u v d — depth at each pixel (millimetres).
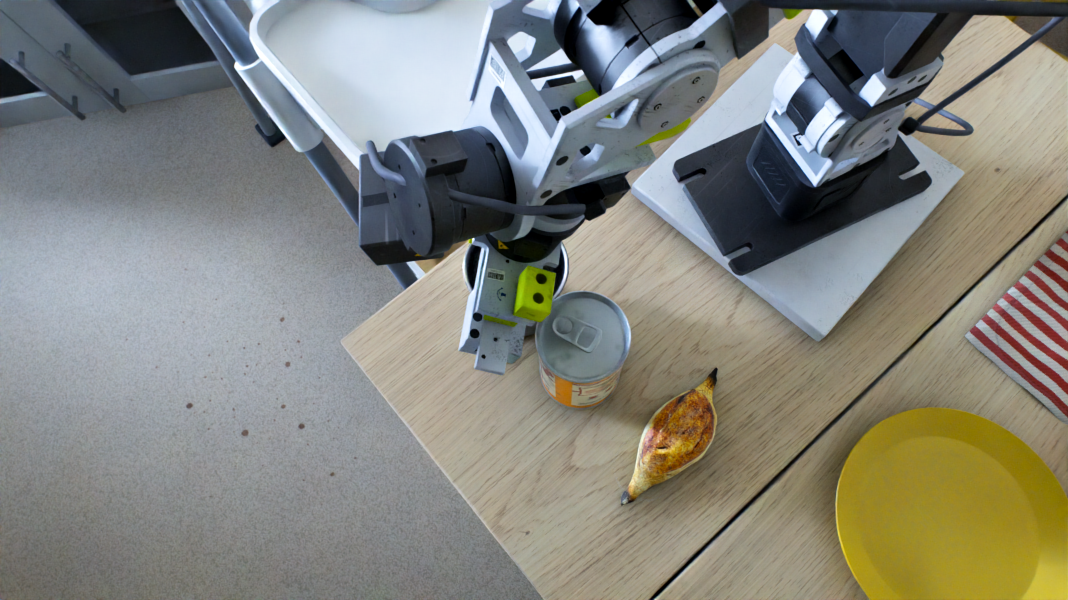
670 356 631
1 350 1428
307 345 1415
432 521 1296
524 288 449
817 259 638
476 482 599
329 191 1531
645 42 299
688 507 587
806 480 592
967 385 615
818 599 561
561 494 593
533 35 347
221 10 786
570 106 376
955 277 648
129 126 1598
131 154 1574
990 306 638
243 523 1304
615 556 576
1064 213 667
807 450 601
